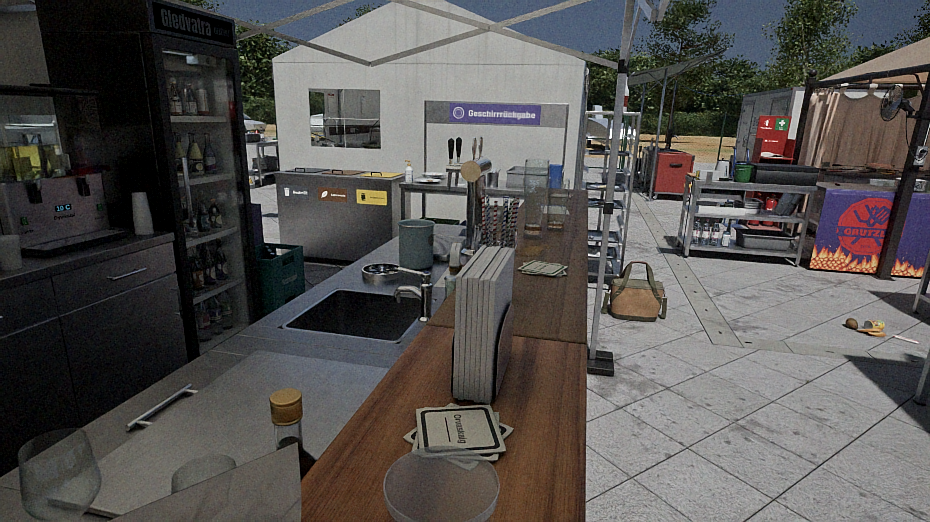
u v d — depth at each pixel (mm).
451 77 6404
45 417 1950
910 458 2402
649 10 1437
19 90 1895
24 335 1848
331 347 1318
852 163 7643
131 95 2385
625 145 15123
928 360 2810
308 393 1074
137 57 2326
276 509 253
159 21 2320
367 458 544
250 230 3094
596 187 4425
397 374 721
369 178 4752
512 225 955
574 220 1855
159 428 942
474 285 611
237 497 238
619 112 2777
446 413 619
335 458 542
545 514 474
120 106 2413
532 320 928
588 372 3096
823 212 5302
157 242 2380
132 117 2414
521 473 528
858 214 5233
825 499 2119
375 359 1259
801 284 4991
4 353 1787
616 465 2291
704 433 2544
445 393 675
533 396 675
